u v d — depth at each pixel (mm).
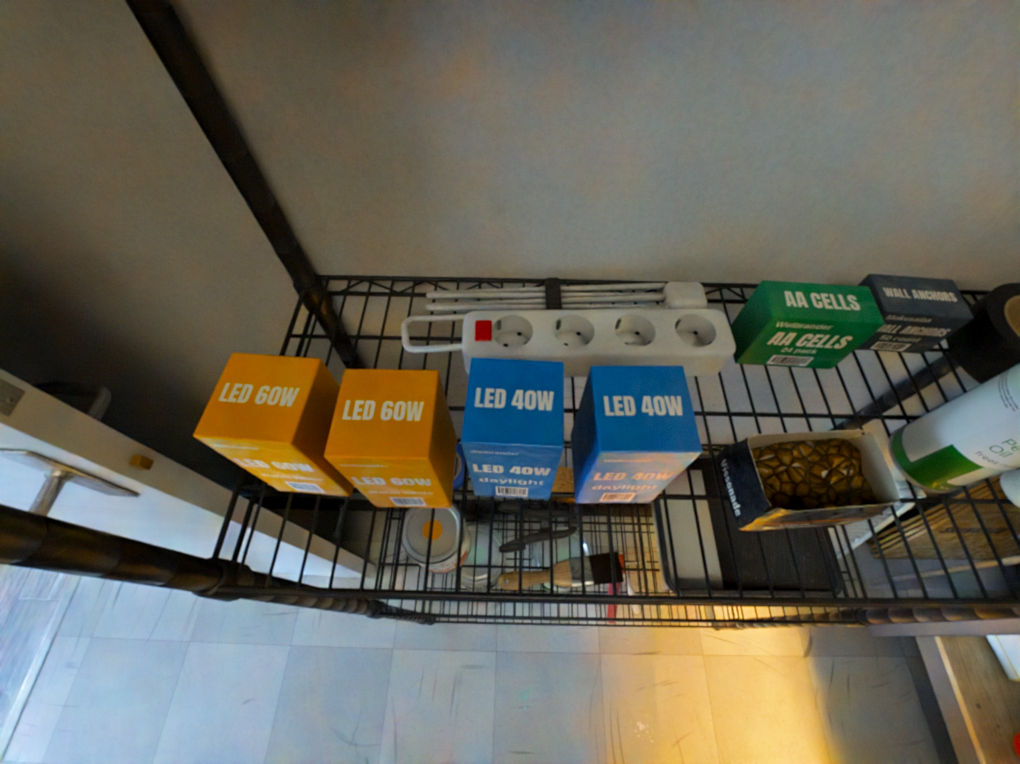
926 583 1354
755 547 774
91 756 1131
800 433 348
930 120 343
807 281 504
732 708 1199
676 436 274
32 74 325
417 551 685
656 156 377
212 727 1168
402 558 1388
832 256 470
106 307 570
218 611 1308
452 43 307
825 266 483
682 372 297
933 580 1358
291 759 1137
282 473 327
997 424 305
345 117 353
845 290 392
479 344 400
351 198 420
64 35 302
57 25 297
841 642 1278
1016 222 424
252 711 1187
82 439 426
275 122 357
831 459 363
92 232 460
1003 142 355
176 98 341
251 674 1229
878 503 343
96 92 336
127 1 263
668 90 330
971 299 523
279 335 618
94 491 547
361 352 652
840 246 458
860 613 744
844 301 386
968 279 494
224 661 1244
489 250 474
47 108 347
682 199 414
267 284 527
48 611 1300
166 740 1152
